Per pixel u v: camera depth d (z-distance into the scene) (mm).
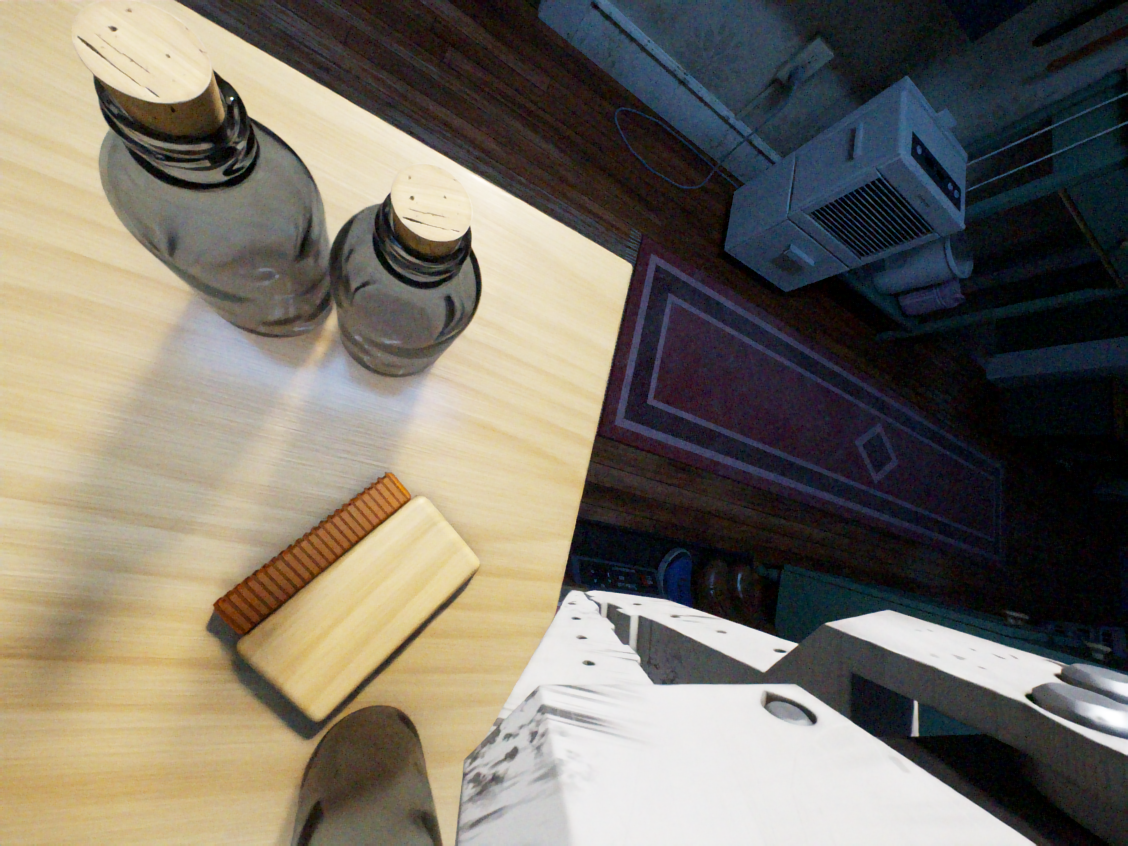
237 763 132
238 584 133
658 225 1269
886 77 1075
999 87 1037
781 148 1336
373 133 167
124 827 119
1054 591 2650
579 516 1026
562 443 197
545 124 1104
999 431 2404
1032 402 2321
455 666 166
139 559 125
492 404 182
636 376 1173
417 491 164
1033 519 2577
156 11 58
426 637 161
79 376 122
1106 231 1059
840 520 1598
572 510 196
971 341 2341
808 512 1507
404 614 150
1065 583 2762
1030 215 1354
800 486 1487
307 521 146
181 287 135
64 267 123
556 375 198
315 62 850
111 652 121
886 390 1833
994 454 2353
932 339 2107
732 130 1302
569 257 207
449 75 986
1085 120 966
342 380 155
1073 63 959
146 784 122
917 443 1929
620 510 1118
